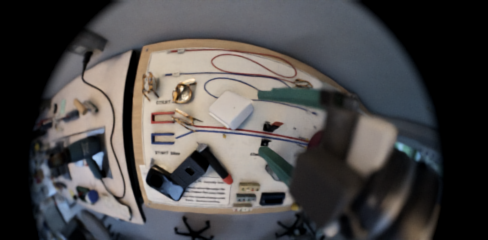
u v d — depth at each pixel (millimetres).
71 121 184
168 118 291
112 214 401
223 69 263
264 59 260
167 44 197
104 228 632
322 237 2301
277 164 139
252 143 355
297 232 1971
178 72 240
